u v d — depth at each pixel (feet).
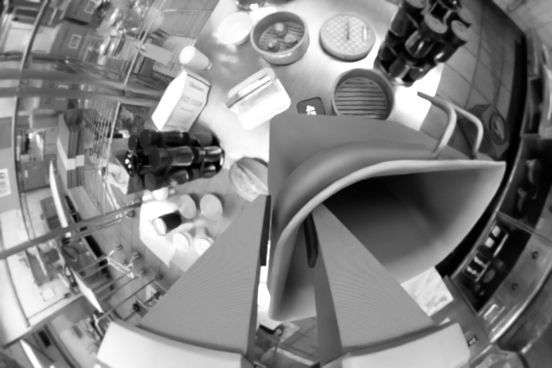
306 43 1.301
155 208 2.238
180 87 1.410
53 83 1.409
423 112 1.247
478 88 2.595
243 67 1.598
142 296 7.749
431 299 1.601
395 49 0.952
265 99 1.587
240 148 1.749
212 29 1.598
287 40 1.324
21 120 2.653
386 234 0.553
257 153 1.712
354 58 1.287
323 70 1.421
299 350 5.396
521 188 2.072
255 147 1.707
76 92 0.906
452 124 0.196
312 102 1.319
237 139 1.741
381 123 0.570
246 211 0.228
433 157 0.214
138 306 5.117
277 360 5.850
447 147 0.426
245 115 1.668
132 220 6.482
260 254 0.184
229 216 1.914
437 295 1.571
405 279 0.466
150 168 1.170
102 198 7.148
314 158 0.200
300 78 1.487
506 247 2.372
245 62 1.583
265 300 2.008
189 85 1.466
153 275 6.802
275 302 0.282
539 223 1.084
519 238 1.935
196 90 1.559
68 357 5.595
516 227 1.771
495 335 1.006
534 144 1.562
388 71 1.223
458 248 3.433
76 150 1.633
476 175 0.375
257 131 1.676
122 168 2.242
